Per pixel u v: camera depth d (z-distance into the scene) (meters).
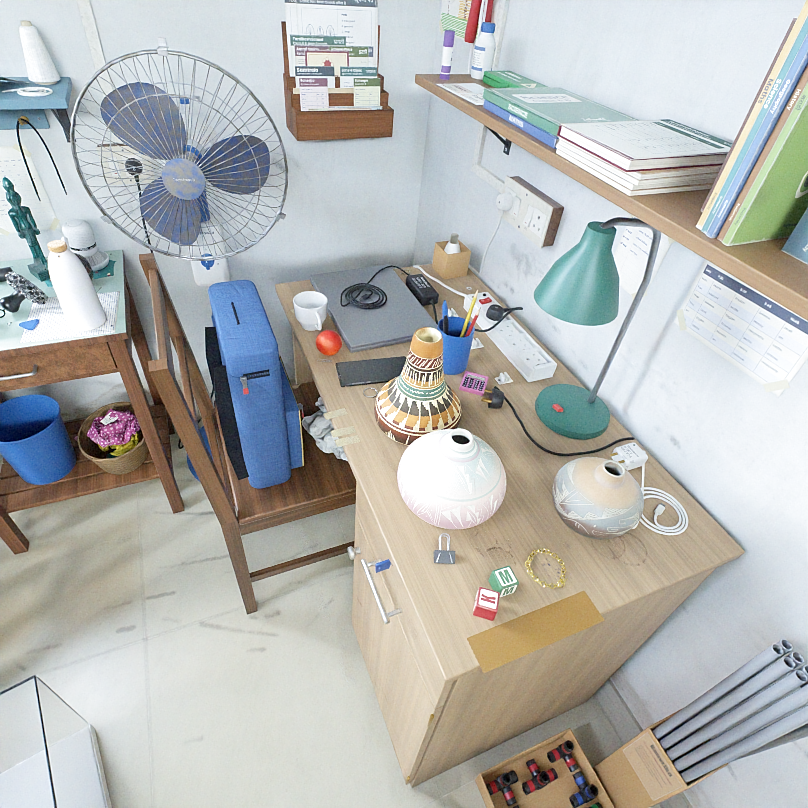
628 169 0.648
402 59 1.430
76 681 1.288
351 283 1.318
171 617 1.422
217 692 1.295
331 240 1.708
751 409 0.799
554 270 0.787
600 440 0.999
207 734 1.227
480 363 1.149
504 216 1.240
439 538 0.799
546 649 0.796
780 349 0.739
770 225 0.577
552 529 0.839
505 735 1.199
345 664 1.367
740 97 0.721
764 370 0.767
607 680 1.285
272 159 1.472
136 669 1.319
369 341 1.141
